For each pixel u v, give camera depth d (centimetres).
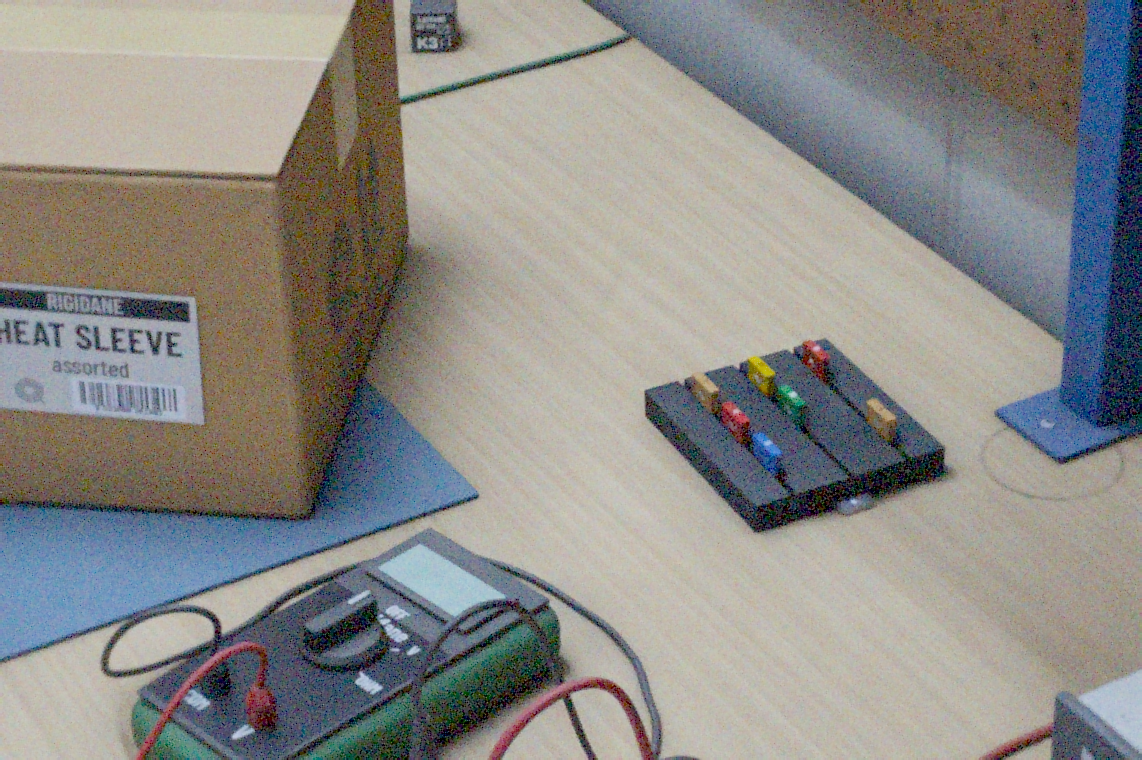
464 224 155.9
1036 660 123.0
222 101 128.5
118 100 128.8
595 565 129.6
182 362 128.4
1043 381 141.3
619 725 120.1
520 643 120.4
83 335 128.3
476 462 136.7
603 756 118.5
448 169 161.2
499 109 167.2
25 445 132.1
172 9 136.7
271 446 130.4
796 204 156.8
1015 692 121.2
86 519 133.1
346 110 135.6
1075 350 136.6
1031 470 134.9
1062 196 144.5
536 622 105.3
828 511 132.6
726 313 147.5
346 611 118.1
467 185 159.6
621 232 154.8
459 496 133.9
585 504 133.6
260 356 127.8
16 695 122.8
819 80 161.8
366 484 134.9
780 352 141.3
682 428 135.9
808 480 132.0
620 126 165.0
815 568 128.9
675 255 152.5
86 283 127.0
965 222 152.9
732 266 151.4
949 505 132.7
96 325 128.0
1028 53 139.1
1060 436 136.5
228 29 134.5
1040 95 139.2
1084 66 129.5
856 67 158.0
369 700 116.0
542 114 166.5
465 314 148.1
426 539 125.3
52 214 125.3
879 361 143.2
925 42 146.6
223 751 113.7
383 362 144.4
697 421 136.3
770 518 131.2
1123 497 132.9
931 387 141.1
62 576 129.4
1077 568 128.4
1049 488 133.7
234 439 130.4
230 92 129.2
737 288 149.5
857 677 122.3
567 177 160.1
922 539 130.6
